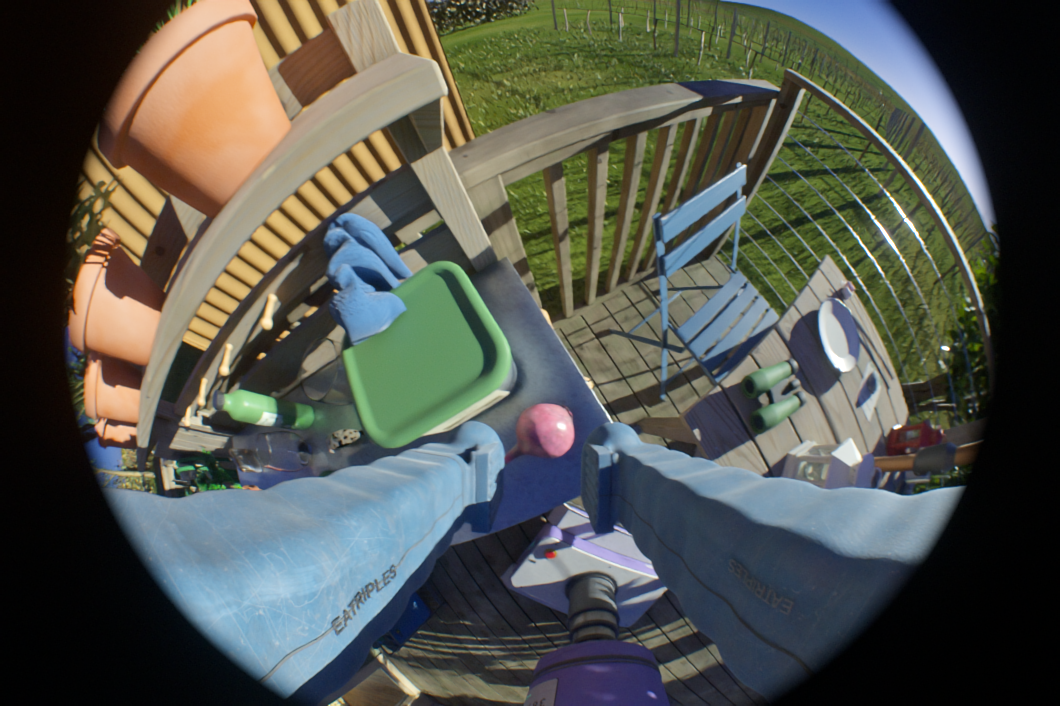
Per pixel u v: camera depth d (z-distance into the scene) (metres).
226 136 0.055
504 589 0.754
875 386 0.265
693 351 0.665
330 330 0.391
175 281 0.081
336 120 0.073
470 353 0.245
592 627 0.328
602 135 0.424
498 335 0.246
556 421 0.282
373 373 0.252
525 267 0.643
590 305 1.158
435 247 0.387
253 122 0.067
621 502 0.081
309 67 0.112
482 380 0.230
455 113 1.519
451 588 0.764
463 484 0.084
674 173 0.681
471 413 0.311
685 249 0.549
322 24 0.502
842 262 1.117
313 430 0.378
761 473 0.315
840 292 0.408
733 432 0.367
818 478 0.242
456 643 0.561
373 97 0.075
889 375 0.262
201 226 0.106
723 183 0.502
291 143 0.073
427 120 0.134
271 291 0.260
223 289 0.850
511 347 0.395
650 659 0.151
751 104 0.482
